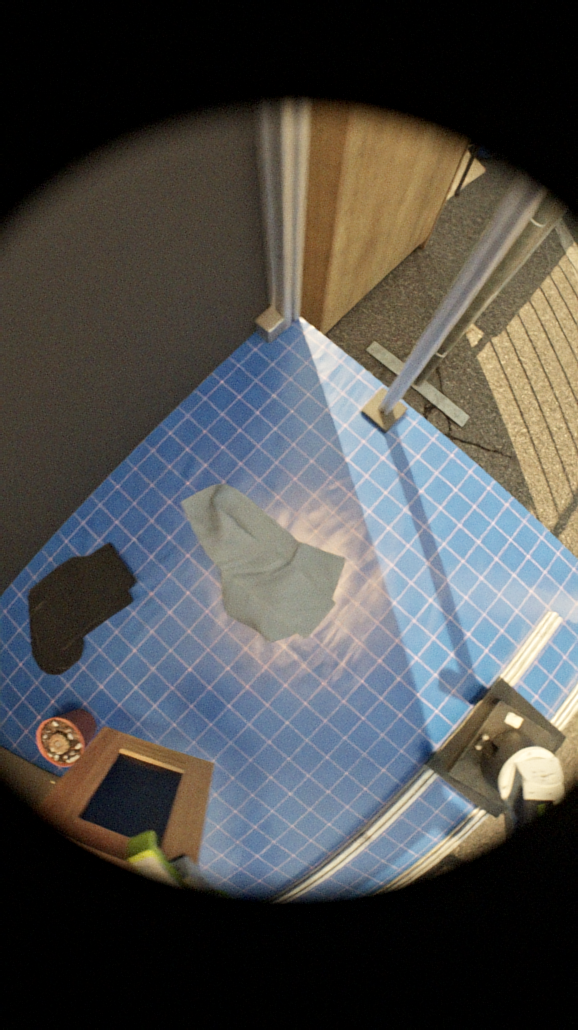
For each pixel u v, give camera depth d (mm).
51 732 476
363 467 602
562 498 1344
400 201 991
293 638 561
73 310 322
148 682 549
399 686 550
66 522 586
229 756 533
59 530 584
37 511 501
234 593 554
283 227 416
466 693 548
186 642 559
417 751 534
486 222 1546
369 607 568
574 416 1396
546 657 555
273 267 505
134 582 557
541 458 1368
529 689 547
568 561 579
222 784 525
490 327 1453
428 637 561
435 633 562
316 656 557
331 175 700
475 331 1449
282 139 300
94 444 505
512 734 485
